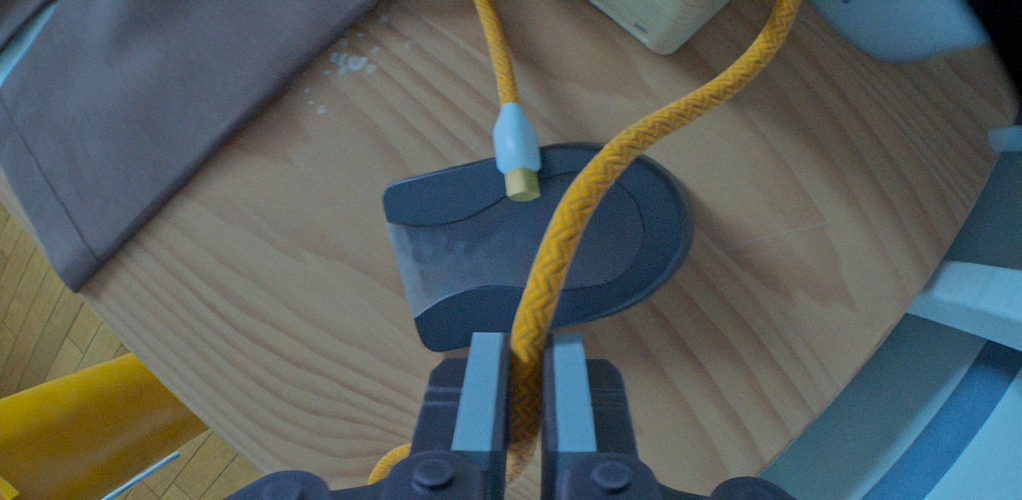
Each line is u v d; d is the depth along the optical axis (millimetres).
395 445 212
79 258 220
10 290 1291
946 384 189
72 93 209
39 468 360
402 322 203
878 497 189
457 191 183
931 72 139
